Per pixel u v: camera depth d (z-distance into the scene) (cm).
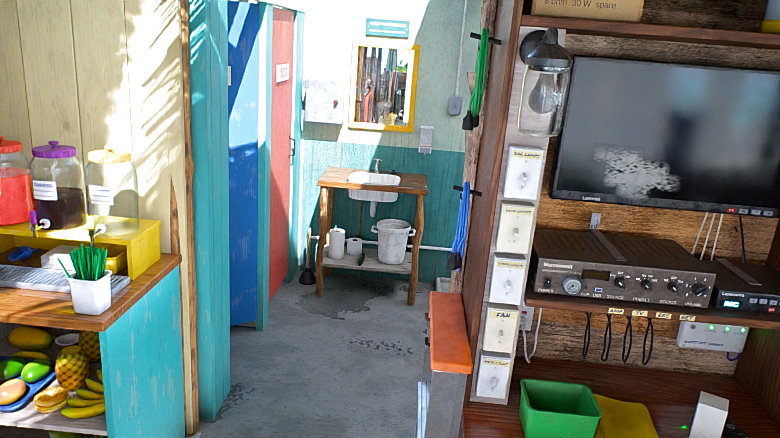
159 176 225.1
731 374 180.3
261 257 343.1
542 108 117.2
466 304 161.6
